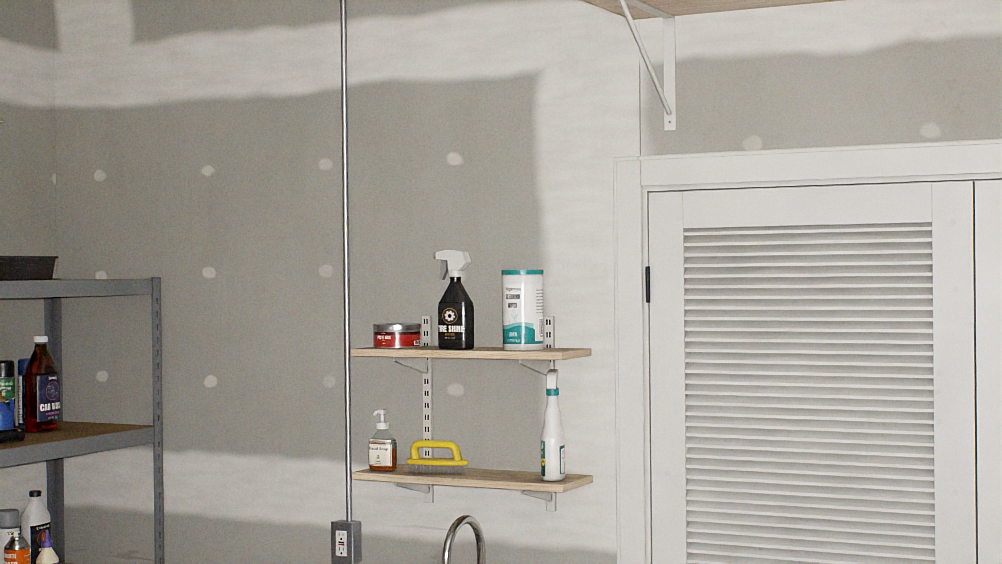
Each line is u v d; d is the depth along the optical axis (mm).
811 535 3468
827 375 3443
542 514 3774
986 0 3274
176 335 4293
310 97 4076
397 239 3957
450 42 3878
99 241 4418
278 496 4139
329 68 4047
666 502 3621
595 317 3702
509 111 3803
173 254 4295
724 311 3572
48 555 3979
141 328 4351
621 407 3656
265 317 4152
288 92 4109
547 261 3760
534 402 3780
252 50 4162
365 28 3994
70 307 4472
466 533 3873
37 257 3907
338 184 4038
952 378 3314
